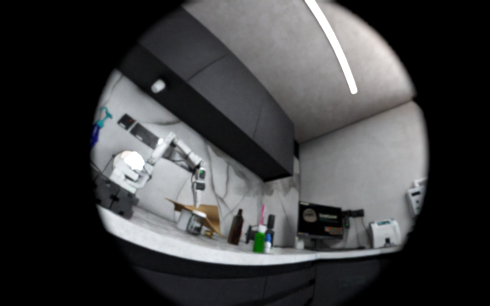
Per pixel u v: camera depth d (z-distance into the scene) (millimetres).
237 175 1100
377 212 1017
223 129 843
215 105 674
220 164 1001
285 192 1599
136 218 185
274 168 1125
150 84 599
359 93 1413
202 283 184
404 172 968
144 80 574
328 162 1817
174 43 534
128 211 145
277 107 1324
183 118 812
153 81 582
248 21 1025
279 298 336
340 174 1582
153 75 549
